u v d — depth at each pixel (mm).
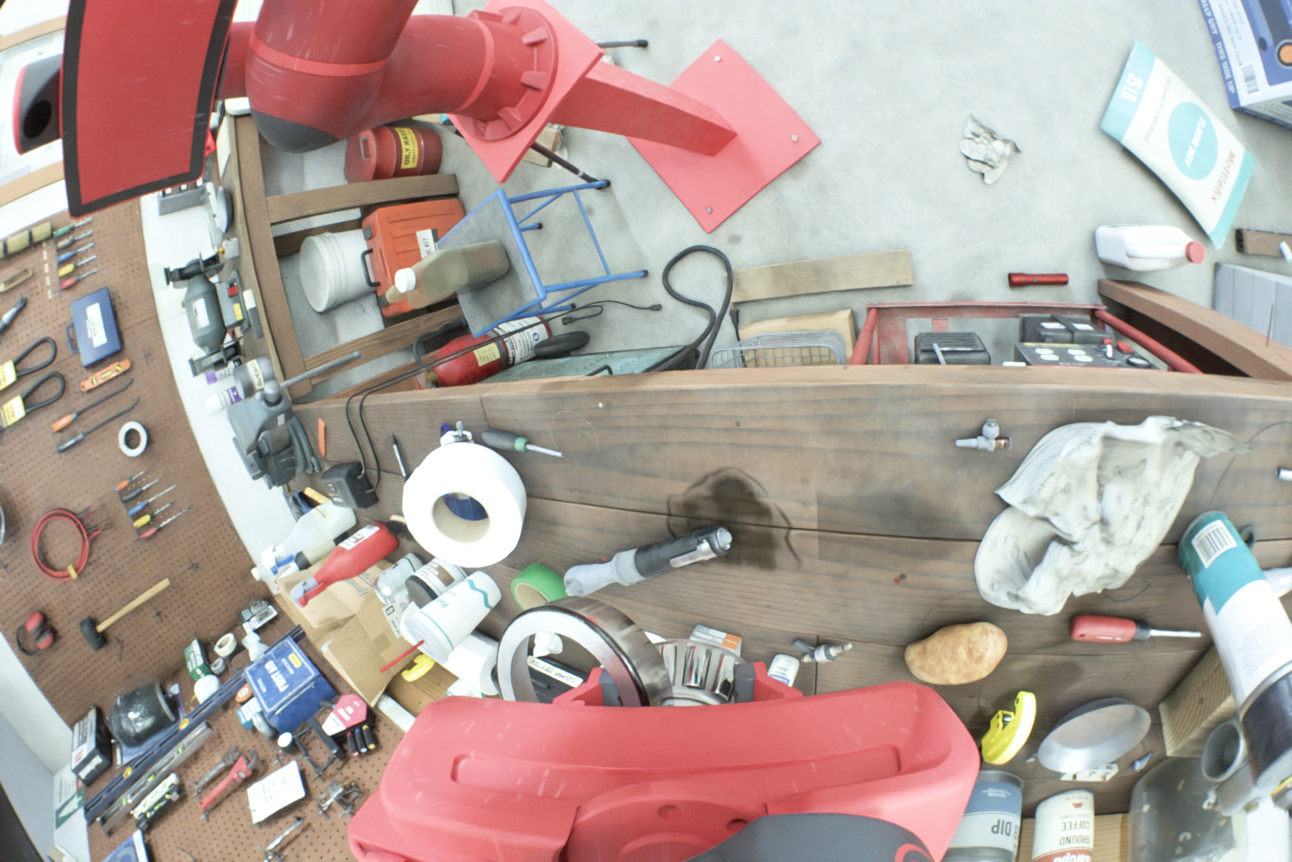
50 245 538
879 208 1019
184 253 1085
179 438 1136
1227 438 140
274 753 756
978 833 341
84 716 569
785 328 1183
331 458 980
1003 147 765
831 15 821
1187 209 529
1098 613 286
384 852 85
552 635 725
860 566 406
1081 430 242
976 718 400
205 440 1249
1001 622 347
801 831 55
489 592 752
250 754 736
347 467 857
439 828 92
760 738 133
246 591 1351
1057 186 743
